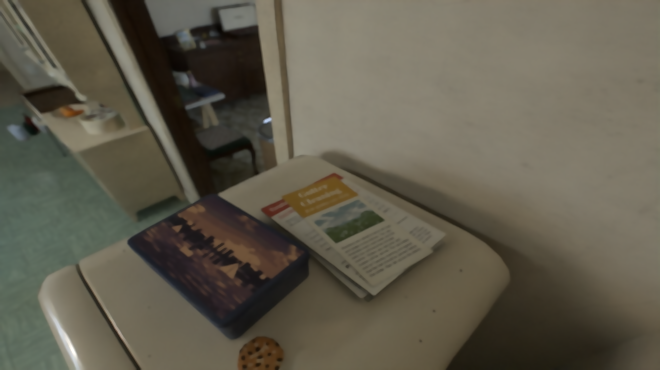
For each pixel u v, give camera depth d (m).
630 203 0.464
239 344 0.454
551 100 0.453
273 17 0.706
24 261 2.149
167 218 0.545
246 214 0.553
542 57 0.430
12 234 2.339
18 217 2.478
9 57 3.789
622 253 0.514
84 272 0.552
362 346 0.453
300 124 0.914
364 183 0.742
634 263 0.511
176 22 3.375
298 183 0.742
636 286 0.531
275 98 0.890
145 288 0.524
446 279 0.543
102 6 1.373
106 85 1.785
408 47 0.552
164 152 2.286
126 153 2.052
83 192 2.714
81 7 1.517
